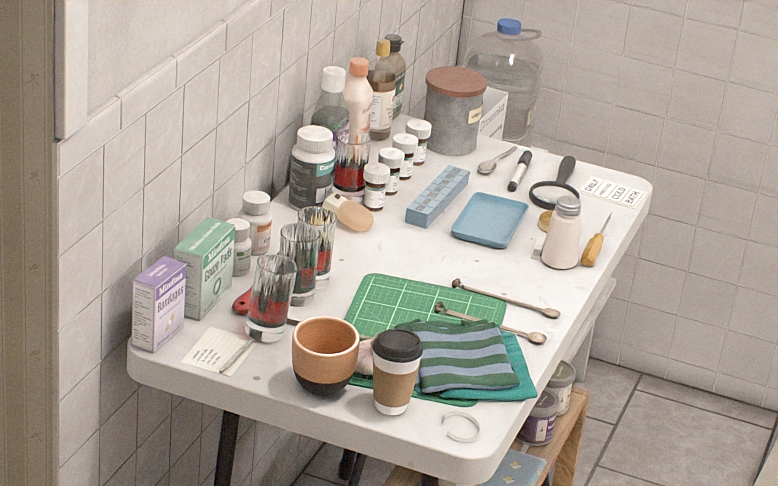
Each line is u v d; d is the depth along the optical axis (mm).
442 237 2724
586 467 3504
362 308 2508
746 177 3539
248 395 2308
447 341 2427
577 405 2973
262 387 2313
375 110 2955
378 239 2695
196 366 2337
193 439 2779
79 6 2028
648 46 3486
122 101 2216
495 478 2765
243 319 2452
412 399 2329
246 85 2593
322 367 2256
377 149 2964
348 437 2280
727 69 3449
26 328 2237
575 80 3575
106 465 2478
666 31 3459
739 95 3465
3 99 2084
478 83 2950
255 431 3059
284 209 2744
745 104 3469
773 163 3504
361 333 2450
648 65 3505
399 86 3044
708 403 3758
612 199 2899
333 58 2923
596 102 3581
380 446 2268
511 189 2880
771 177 3520
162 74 2306
